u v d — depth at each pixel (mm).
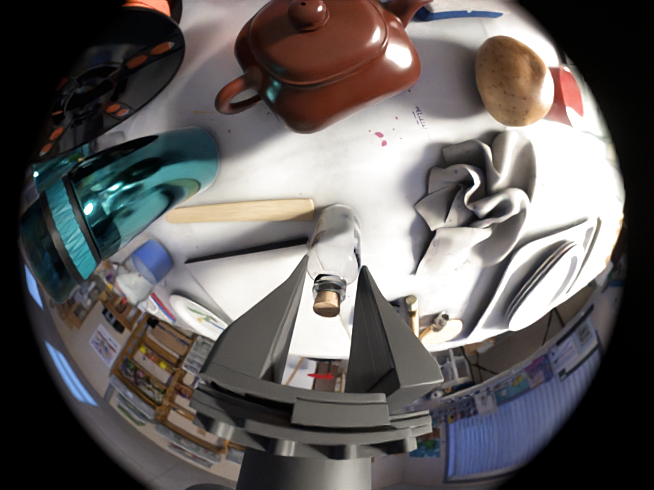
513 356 1045
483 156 103
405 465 1141
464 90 86
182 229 217
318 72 57
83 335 798
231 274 234
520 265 160
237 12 62
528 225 129
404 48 52
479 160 112
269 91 75
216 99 70
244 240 208
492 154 100
